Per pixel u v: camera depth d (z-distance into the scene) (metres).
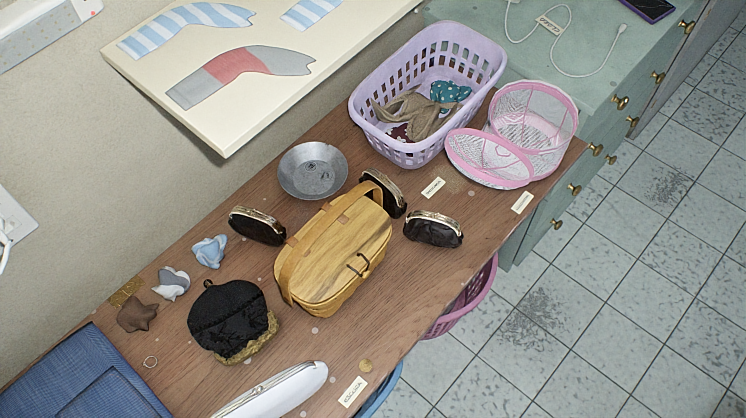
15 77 0.684
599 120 1.360
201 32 0.757
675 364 1.736
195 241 1.092
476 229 1.100
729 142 2.140
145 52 0.735
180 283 1.030
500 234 1.095
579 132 1.255
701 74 2.306
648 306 1.827
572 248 1.929
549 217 1.707
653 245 1.933
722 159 2.103
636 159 2.107
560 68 1.221
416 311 1.020
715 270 1.887
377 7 0.778
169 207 1.043
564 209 1.884
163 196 1.013
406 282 1.048
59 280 0.938
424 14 1.322
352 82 1.274
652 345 1.765
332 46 0.743
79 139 0.806
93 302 1.035
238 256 1.075
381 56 1.304
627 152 2.121
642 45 1.252
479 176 0.946
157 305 1.025
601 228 1.966
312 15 0.765
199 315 1.003
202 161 1.039
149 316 0.990
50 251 0.887
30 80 0.700
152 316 0.996
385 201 1.079
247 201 1.134
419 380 1.717
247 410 0.844
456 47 1.340
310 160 1.178
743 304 1.829
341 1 0.781
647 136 2.157
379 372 0.968
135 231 1.010
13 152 0.740
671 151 2.122
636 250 1.924
